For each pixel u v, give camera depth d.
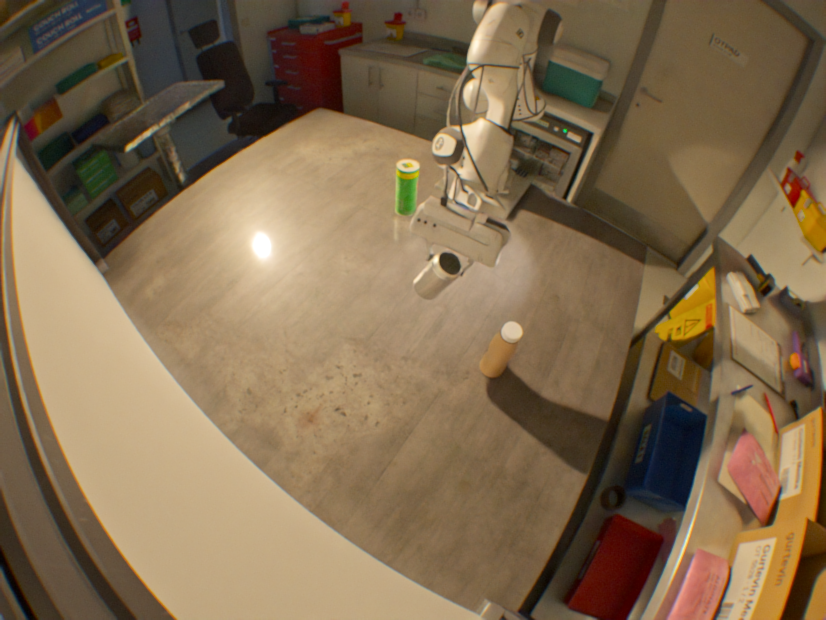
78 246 0.748
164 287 0.883
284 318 0.853
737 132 1.257
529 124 1.559
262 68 2.467
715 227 1.688
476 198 0.599
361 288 0.920
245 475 0.480
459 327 0.869
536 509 0.622
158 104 1.348
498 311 0.903
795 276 0.929
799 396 0.600
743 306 0.768
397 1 1.879
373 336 0.841
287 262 0.958
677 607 0.328
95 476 0.121
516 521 0.608
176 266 0.930
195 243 0.988
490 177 0.619
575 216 1.162
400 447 0.693
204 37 1.646
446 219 0.580
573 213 1.171
